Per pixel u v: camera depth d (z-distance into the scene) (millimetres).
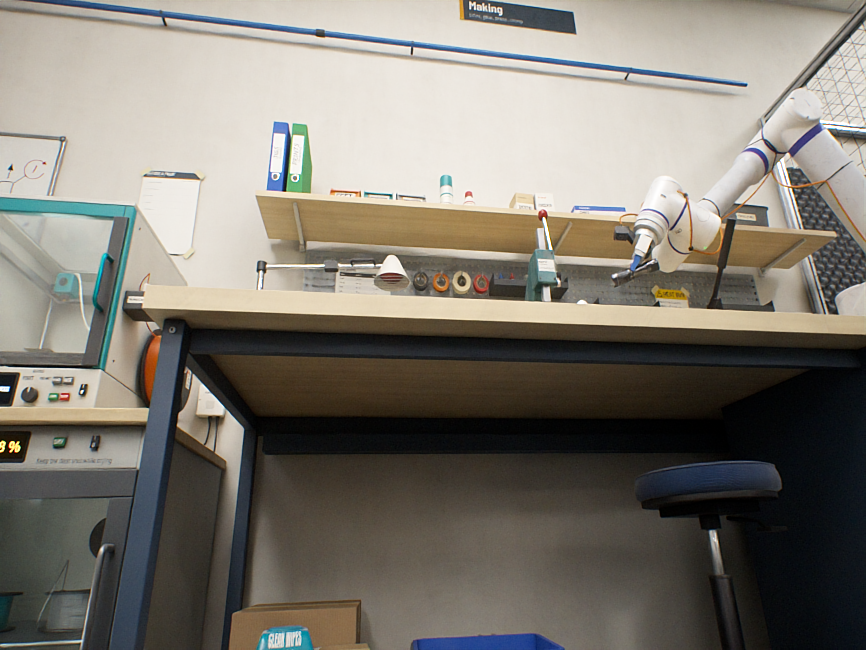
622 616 1615
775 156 1761
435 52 2280
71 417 1001
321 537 1555
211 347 974
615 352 1107
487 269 1924
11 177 1766
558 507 1697
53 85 1924
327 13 2257
